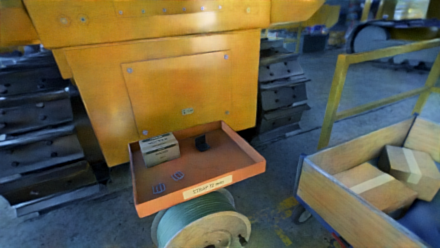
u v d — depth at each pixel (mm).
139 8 1033
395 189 1113
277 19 1559
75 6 938
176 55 1210
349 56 1431
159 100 1264
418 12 4606
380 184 1150
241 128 1656
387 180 1173
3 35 977
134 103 1210
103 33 1023
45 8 901
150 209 558
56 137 1243
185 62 1229
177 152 766
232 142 852
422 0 4502
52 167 1335
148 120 1290
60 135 1195
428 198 1253
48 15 915
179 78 1256
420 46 1741
